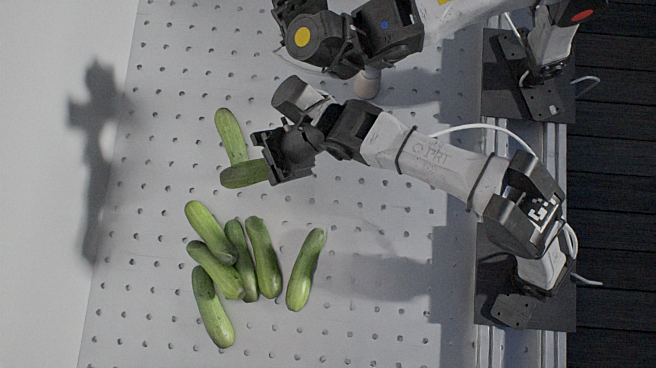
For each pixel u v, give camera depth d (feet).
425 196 3.271
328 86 3.395
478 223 3.093
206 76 3.391
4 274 2.265
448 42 3.469
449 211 3.257
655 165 6.061
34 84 2.365
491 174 1.808
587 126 6.130
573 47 3.316
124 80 3.358
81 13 2.732
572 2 1.898
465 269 3.192
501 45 3.273
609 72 6.263
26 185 2.372
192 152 3.295
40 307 2.583
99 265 3.153
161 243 3.185
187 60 3.409
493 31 3.326
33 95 2.365
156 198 3.236
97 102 3.005
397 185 3.281
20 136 2.293
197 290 3.010
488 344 2.987
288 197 3.293
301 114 2.136
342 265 3.181
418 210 3.254
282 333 3.100
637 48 6.328
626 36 6.402
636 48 6.327
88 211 3.012
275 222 3.222
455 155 1.887
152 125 3.323
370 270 3.179
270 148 2.455
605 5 2.015
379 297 3.150
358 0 3.513
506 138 3.353
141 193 3.240
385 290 3.159
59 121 2.608
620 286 5.791
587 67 6.275
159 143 3.301
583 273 5.810
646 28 6.381
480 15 1.967
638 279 5.809
